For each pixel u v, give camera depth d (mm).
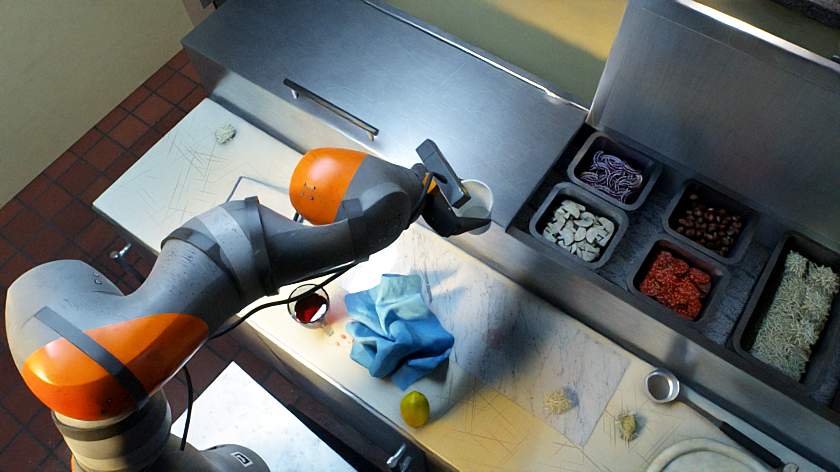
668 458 1190
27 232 2518
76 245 2486
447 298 1366
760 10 1247
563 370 1287
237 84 1482
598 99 1259
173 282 699
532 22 1651
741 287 1298
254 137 1581
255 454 1355
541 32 1660
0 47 2229
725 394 1220
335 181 821
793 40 1254
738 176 1187
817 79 956
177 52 2965
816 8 1030
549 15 1597
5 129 2412
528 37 1703
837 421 1065
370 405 1262
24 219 2547
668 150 1245
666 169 1347
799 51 952
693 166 1237
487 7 1707
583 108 1357
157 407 826
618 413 1246
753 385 1127
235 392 1434
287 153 1556
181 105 2815
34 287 673
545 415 1245
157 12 2745
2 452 2111
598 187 1355
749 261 1326
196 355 2265
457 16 1809
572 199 1328
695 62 1062
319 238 784
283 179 1520
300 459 1363
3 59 2262
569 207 1306
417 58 1433
